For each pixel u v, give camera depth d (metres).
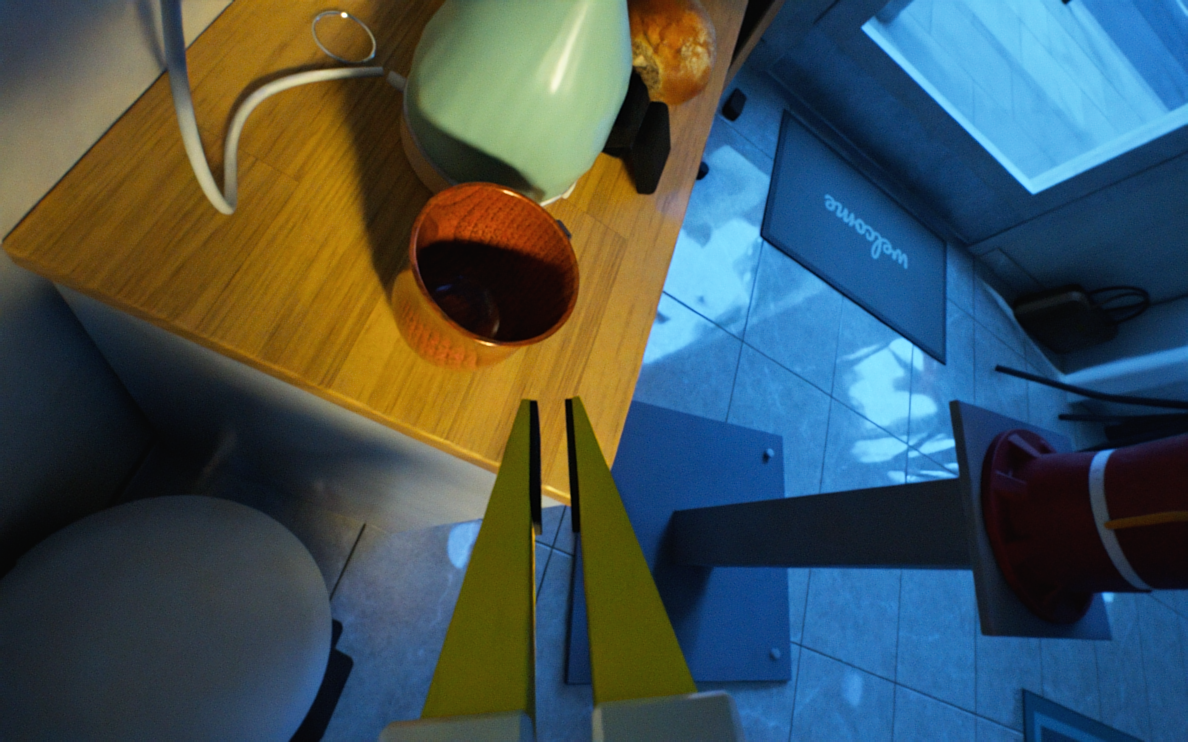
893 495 0.769
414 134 0.362
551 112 0.315
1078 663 1.756
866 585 1.397
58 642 0.419
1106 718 1.752
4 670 0.405
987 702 1.501
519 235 0.336
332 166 0.363
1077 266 2.054
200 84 0.336
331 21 0.389
